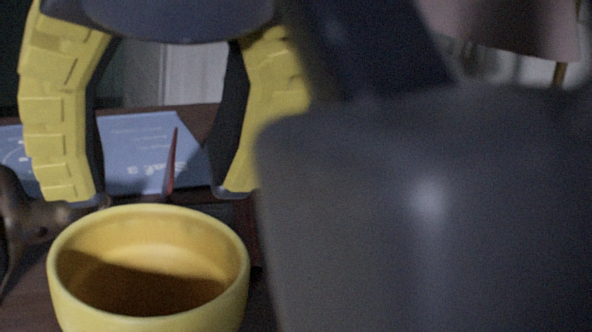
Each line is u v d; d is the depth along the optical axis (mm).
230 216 466
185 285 315
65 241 264
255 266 420
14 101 2768
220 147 167
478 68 628
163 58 2026
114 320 217
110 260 299
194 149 597
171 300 320
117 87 3019
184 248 312
